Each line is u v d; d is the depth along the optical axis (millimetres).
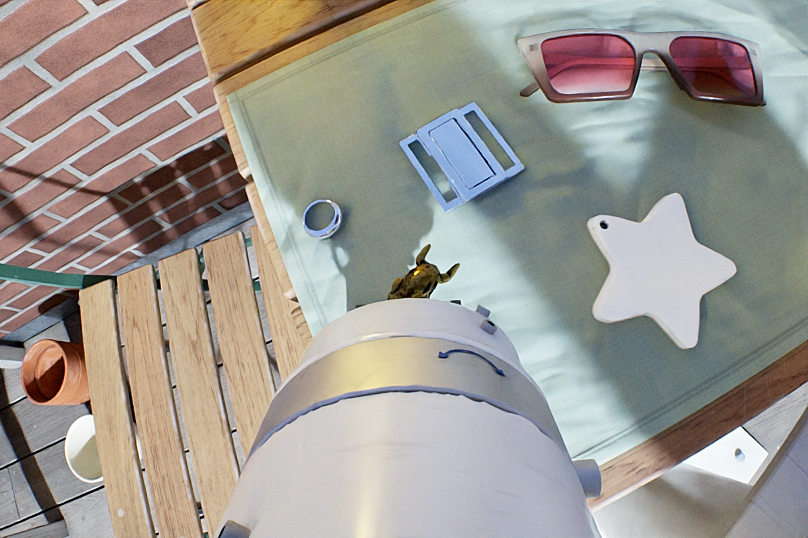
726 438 835
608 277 221
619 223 222
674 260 214
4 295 864
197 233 1029
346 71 268
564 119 245
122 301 552
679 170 231
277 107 267
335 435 74
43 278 535
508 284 227
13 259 783
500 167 237
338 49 272
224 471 489
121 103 611
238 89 275
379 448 69
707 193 227
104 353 539
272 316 525
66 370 820
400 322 136
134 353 534
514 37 261
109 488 497
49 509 985
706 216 224
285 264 243
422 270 201
